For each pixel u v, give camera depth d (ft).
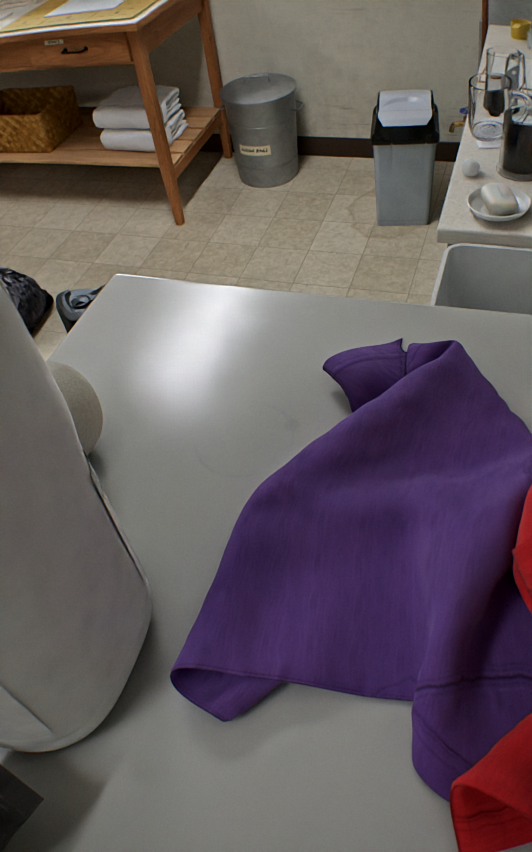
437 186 10.052
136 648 1.107
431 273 8.613
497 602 1.119
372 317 1.682
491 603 1.113
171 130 10.002
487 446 1.308
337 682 1.050
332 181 10.520
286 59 10.146
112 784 1.000
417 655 1.070
